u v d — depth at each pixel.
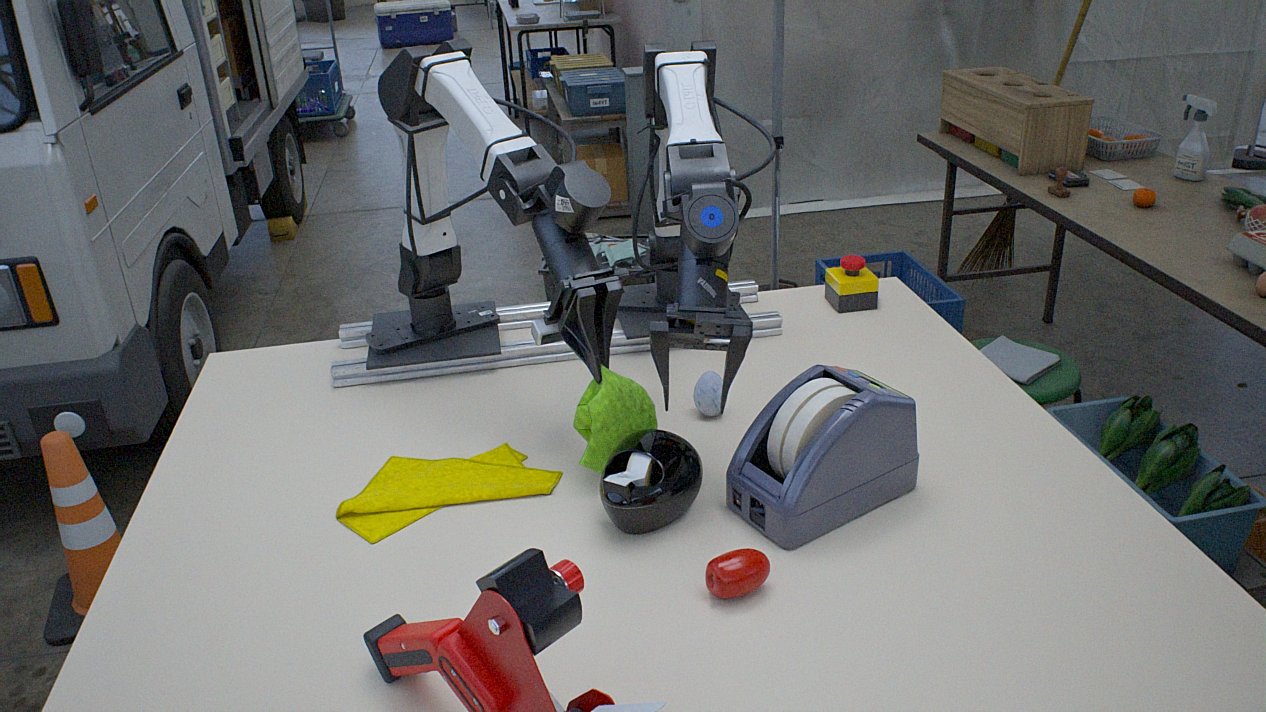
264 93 4.374
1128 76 4.794
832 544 1.079
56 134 2.166
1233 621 0.942
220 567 1.082
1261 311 1.924
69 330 2.307
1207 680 0.877
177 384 2.756
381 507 1.157
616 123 4.558
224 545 1.118
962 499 1.144
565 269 1.150
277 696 0.906
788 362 1.473
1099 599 0.980
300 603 1.023
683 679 0.908
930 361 1.458
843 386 1.117
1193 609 0.960
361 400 1.418
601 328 1.156
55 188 2.180
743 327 1.041
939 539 1.079
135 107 2.674
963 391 1.373
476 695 0.796
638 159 4.279
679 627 0.971
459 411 1.378
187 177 3.075
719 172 1.105
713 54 1.247
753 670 0.915
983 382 1.394
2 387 2.313
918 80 4.713
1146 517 1.097
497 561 1.075
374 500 1.165
